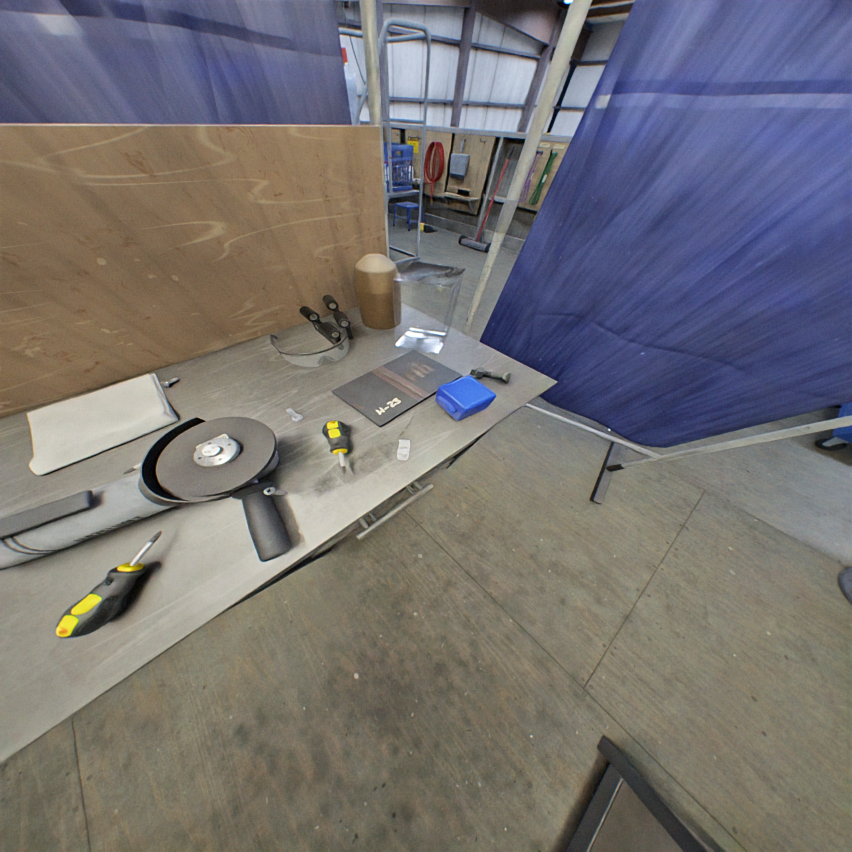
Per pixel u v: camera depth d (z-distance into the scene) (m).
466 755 0.654
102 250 0.276
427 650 0.780
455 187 2.858
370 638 0.794
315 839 0.575
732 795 0.625
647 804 0.533
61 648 0.202
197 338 0.411
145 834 0.573
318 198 0.354
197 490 0.220
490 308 2.143
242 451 0.247
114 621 0.213
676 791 0.627
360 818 0.593
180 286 0.342
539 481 1.147
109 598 0.205
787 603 0.878
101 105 0.314
